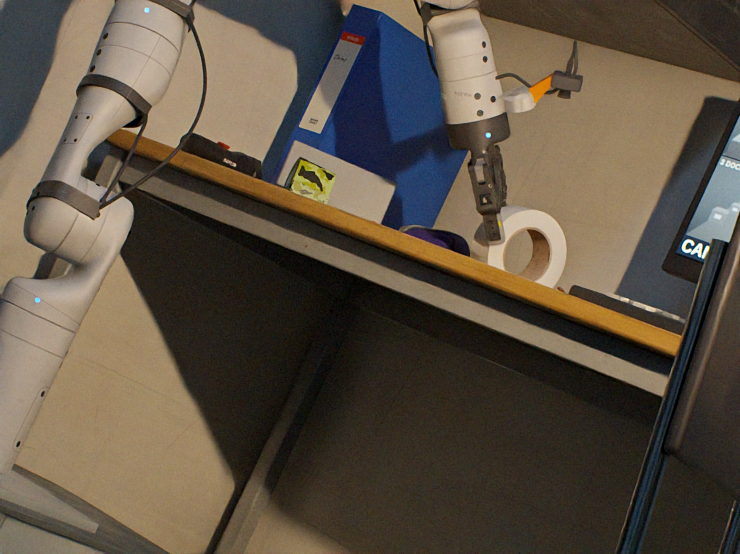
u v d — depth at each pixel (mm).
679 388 1658
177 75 2994
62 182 2344
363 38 3036
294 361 3306
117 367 3068
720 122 2987
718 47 2853
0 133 2820
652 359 2234
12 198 2862
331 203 2894
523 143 3194
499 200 2687
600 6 2922
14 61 2803
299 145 2896
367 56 3035
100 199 2361
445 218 3240
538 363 2973
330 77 3050
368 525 3133
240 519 3206
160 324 3100
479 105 2591
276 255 3104
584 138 3126
